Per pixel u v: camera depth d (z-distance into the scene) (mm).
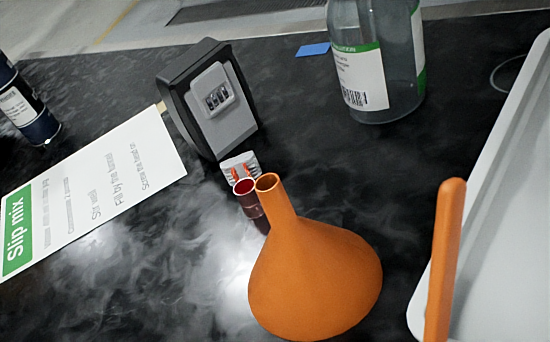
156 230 551
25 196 741
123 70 867
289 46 663
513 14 502
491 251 356
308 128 540
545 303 318
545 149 386
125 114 760
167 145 647
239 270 459
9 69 740
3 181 812
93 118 803
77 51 1038
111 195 635
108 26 3568
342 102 540
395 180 441
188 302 464
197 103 519
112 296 518
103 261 561
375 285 377
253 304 413
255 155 553
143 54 870
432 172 427
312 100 567
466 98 462
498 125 391
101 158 706
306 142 527
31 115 784
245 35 739
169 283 491
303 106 568
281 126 564
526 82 405
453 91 475
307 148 520
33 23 4573
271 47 683
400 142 466
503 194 379
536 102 418
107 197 636
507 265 344
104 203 631
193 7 3067
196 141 551
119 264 545
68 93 918
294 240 354
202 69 499
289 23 701
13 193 766
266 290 388
